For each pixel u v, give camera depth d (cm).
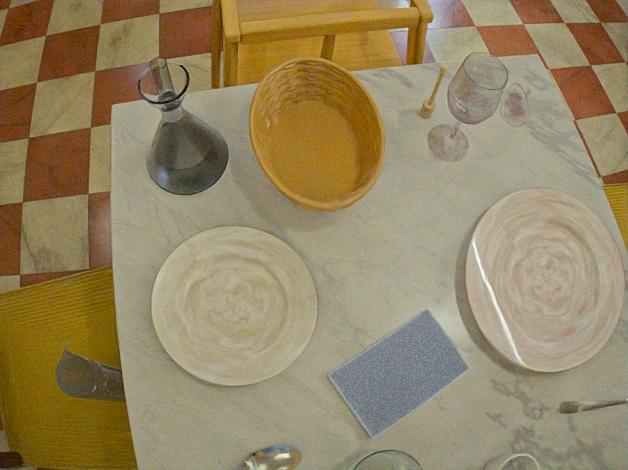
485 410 50.4
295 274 58.0
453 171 68.2
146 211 63.0
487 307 56.0
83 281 84.1
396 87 75.6
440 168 68.3
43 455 64.6
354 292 58.7
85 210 139.8
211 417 49.5
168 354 53.3
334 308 57.5
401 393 51.3
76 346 77.4
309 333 53.9
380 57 102.4
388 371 52.7
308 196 64.9
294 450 47.2
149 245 60.5
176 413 49.4
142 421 48.4
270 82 67.5
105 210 140.3
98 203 141.3
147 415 48.9
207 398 50.8
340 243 62.0
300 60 68.7
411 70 77.5
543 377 52.4
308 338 53.6
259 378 50.8
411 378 52.2
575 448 46.4
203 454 46.9
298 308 55.9
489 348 54.8
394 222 63.8
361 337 55.6
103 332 79.5
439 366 53.0
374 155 63.6
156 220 62.4
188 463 46.1
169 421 48.8
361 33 105.8
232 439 48.2
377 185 66.6
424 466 46.8
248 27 78.2
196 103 72.4
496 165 69.0
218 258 59.3
